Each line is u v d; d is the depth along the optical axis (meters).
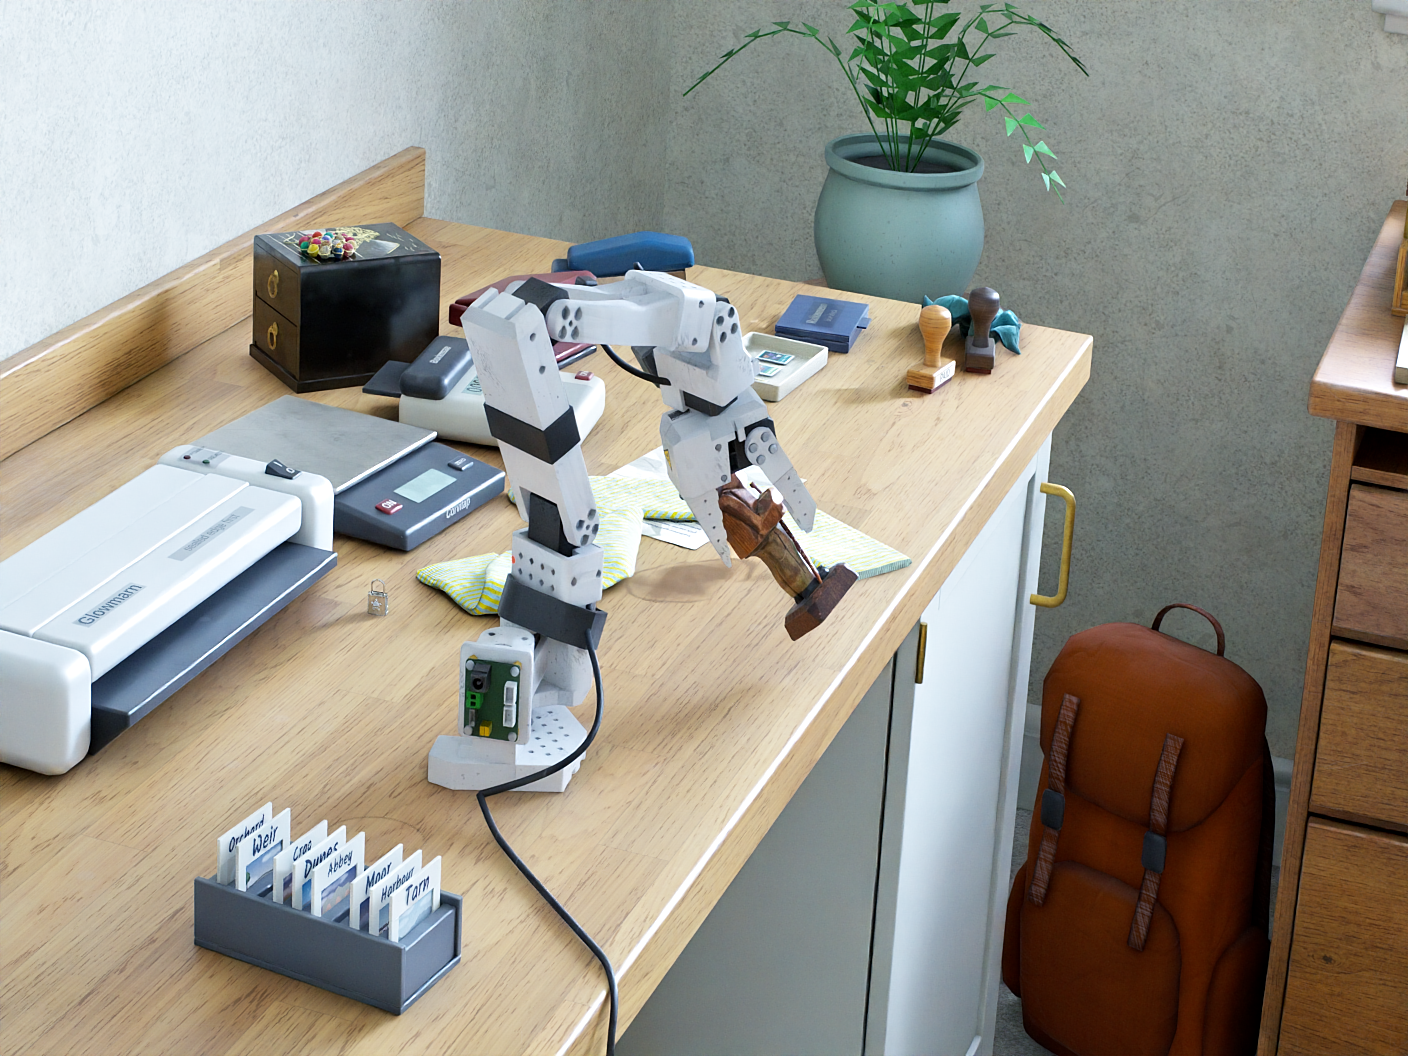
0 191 2.128
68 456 2.171
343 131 2.681
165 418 2.262
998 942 2.804
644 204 3.530
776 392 2.399
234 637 1.812
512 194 3.110
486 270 2.688
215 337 2.453
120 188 2.299
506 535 2.091
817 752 1.874
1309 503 3.423
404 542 2.036
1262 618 3.479
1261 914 3.056
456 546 2.065
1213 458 3.448
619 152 3.416
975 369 2.515
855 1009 2.361
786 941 2.366
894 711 2.282
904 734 2.284
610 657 1.908
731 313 1.785
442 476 2.126
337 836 1.529
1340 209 3.320
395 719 1.798
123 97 2.282
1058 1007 3.017
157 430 2.236
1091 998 2.984
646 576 2.040
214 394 2.321
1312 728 2.757
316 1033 1.457
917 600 2.094
